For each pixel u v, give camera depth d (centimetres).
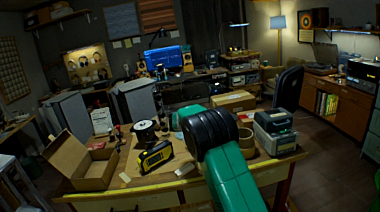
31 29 250.9
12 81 206.4
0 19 186.6
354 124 149.4
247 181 28.8
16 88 213.5
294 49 289.6
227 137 31.9
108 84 286.7
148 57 280.9
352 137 167.8
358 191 106.0
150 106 216.9
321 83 192.8
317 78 198.4
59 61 288.1
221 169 29.4
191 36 295.4
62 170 59.6
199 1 275.9
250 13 296.9
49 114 199.8
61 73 297.5
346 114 159.6
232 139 32.4
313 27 209.4
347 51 181.2
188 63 293.5
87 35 281.2
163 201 64.5
